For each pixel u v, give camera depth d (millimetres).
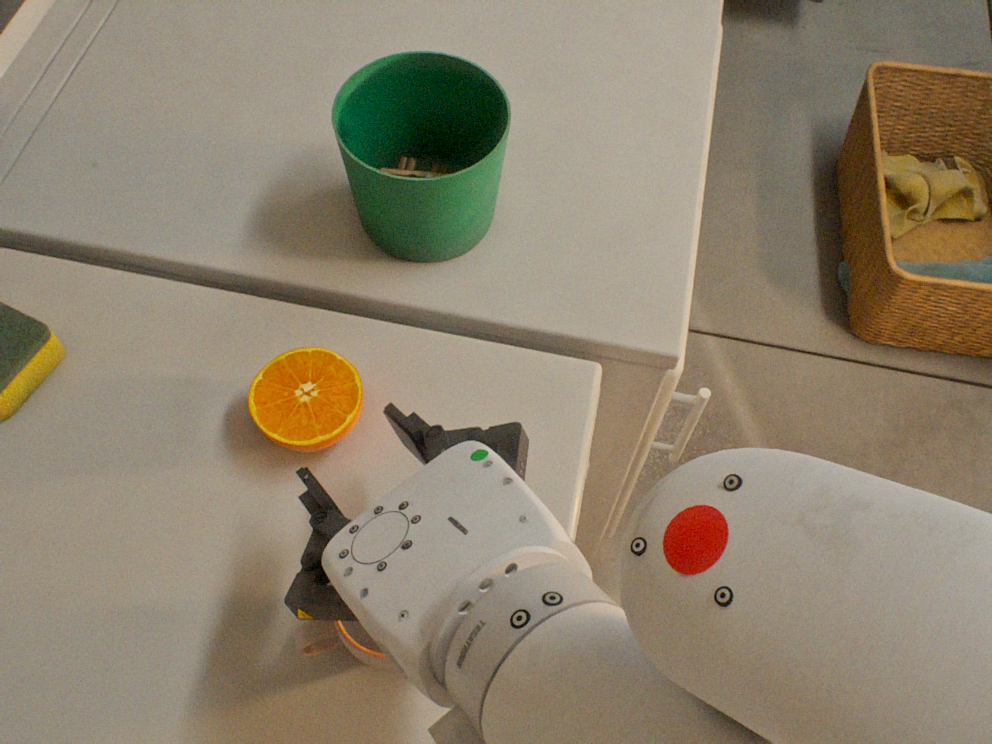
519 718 316
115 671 510
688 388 1676
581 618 334
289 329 628
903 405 1673
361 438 588
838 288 1804
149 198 683
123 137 713
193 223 672
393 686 511
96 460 574
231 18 787
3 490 562
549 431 595
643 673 309
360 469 577
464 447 453
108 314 629
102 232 665
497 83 616
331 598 429
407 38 782
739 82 2093
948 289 1539
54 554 542
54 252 681
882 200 1605
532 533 390
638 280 660
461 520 409
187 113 729
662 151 725
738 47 2154
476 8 805
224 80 749
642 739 286
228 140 715
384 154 687
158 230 668
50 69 749
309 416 559
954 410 1671
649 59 779
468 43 782
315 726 498
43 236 663
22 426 584
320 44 775
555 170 711
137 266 671
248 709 502
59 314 628
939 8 2252
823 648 214
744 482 251
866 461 1612
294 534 554
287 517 559
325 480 572
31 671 508
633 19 805
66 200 679
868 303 1655
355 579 410
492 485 422
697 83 766
